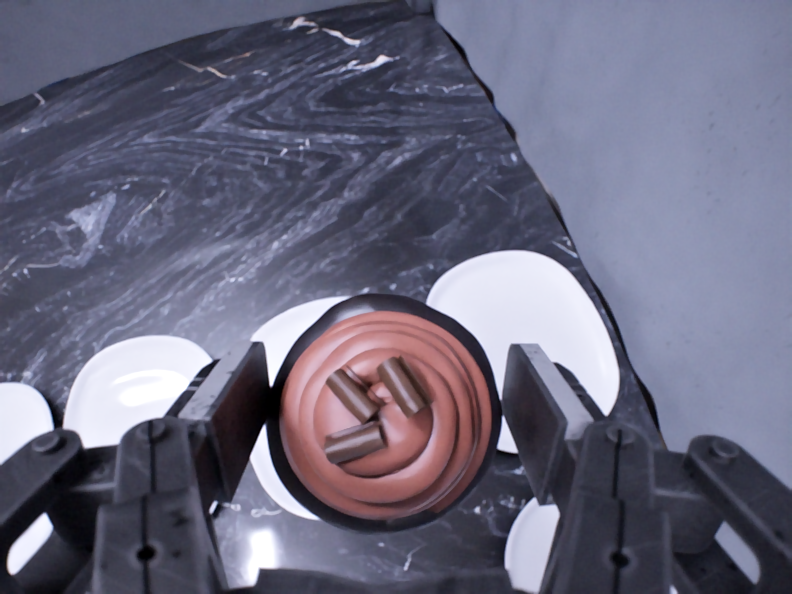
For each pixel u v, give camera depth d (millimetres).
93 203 489
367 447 82
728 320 262
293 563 326
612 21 293
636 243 350
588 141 386
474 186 484
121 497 53
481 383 108
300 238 457
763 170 210
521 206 472
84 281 441
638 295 370
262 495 350
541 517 330
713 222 263
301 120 535
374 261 444
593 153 382
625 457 61
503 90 509
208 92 569
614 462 60
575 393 89
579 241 438
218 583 51
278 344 397
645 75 281
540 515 330
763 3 173
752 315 241
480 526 337
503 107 526
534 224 462
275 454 108
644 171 311
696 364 309
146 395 379
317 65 586
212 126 537
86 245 462
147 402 376
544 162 470
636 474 57
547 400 80
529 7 392
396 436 85
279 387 112
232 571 323
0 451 352
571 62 359
